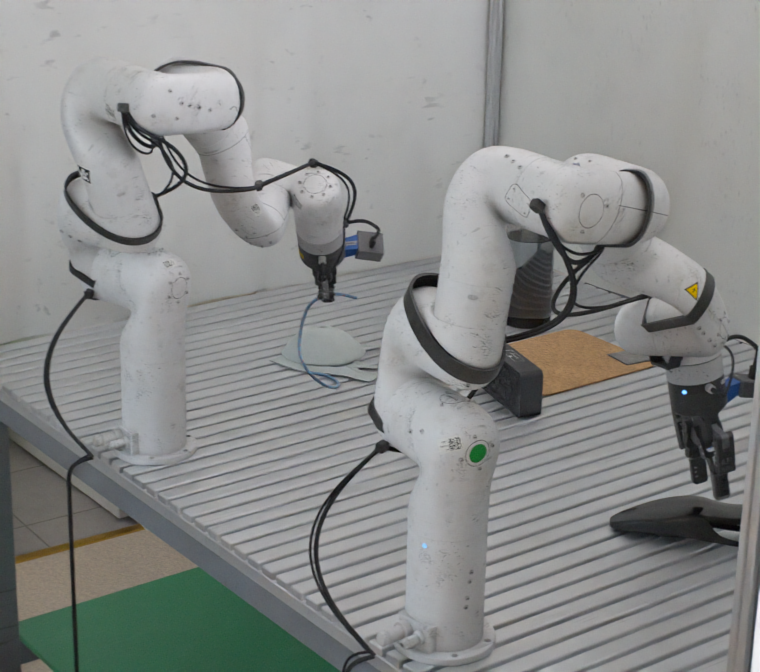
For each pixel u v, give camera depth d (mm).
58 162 3034
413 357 2028
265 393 2874
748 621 1598
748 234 3101
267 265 3376
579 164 2042
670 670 2071
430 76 3482
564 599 2231
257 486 2536
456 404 2005
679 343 2192
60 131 3019
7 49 2925
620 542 2387
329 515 2452
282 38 3244
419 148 3515
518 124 3548
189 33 3121
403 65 3427
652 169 3272
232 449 2662
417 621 2079
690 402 2303
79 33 2987
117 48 3046
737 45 3045
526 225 1957
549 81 3456
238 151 2548
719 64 3084
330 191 2636
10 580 3142
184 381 2606
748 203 3089
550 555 2346
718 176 3137
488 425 1997
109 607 3292
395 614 2185
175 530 2503
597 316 3274
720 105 3100
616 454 2680
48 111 2997
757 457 1555
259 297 3337
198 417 2776
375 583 2261
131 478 2565
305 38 3269
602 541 2400
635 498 2524
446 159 3565
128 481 2573
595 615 2193
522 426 2765
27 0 2919
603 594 2246
